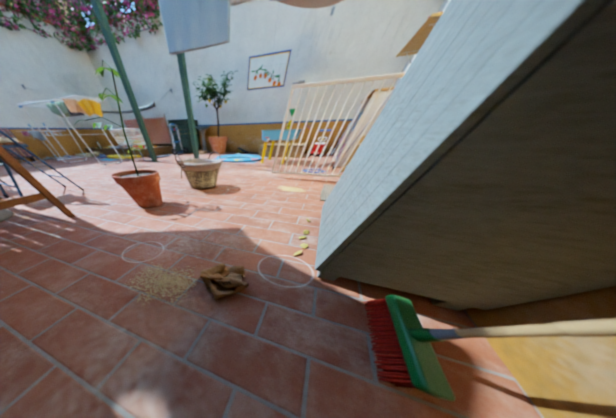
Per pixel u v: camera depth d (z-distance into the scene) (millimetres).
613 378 248
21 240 806
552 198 218
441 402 303
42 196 877
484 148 205
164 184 1635
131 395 320
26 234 855
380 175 354
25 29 2768
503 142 196
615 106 156
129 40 3073
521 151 196
